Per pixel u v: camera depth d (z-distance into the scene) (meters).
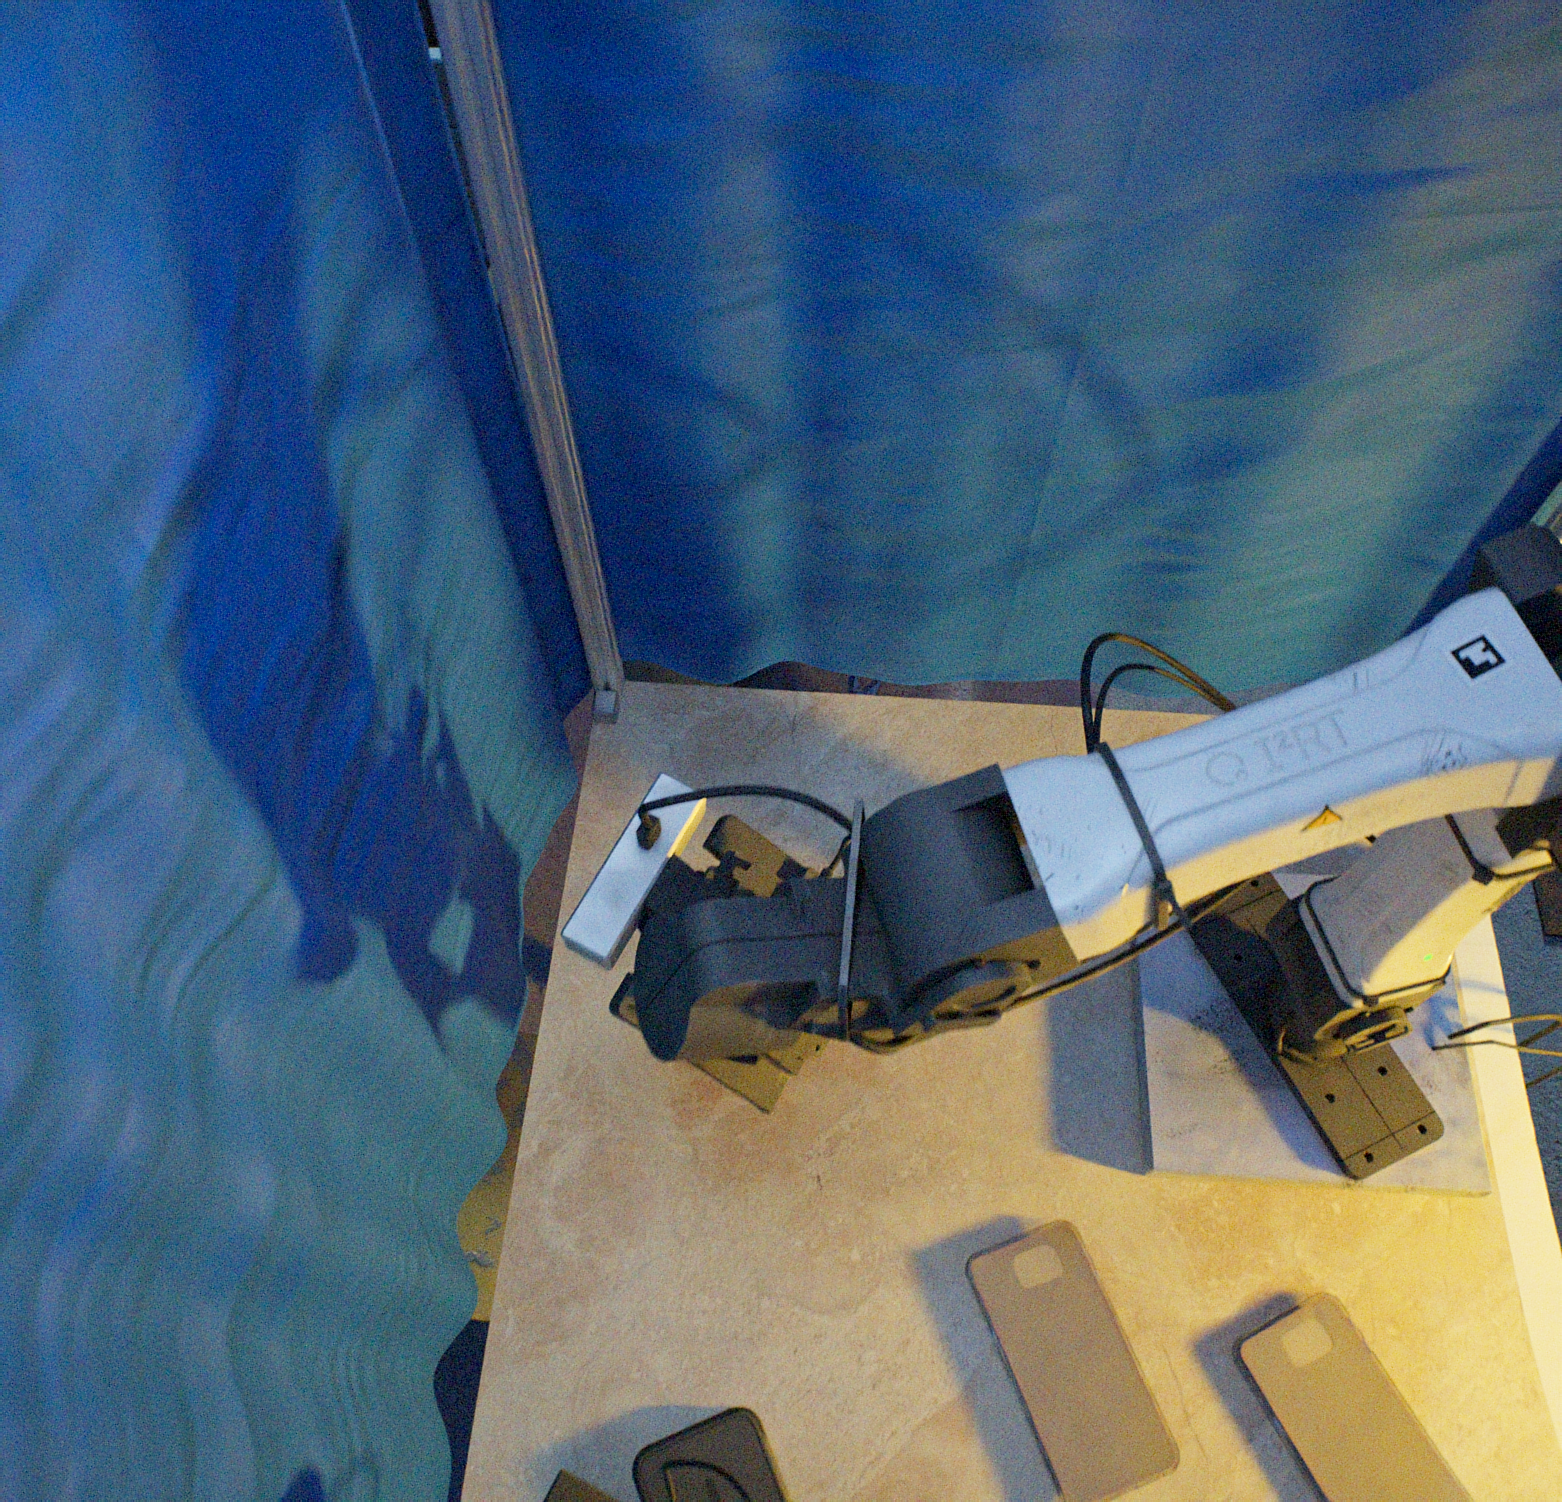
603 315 0.681
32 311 0.301
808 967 0.474
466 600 0.657
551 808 0.892
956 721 0.944
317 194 0.446
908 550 0.824
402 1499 0.622
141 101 0.330
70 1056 0.329
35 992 0.316
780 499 0.812
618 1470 0.705
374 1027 0.545
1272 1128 0.773
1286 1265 0.749
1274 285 0.630
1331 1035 0.707
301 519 0.450
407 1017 0.578
